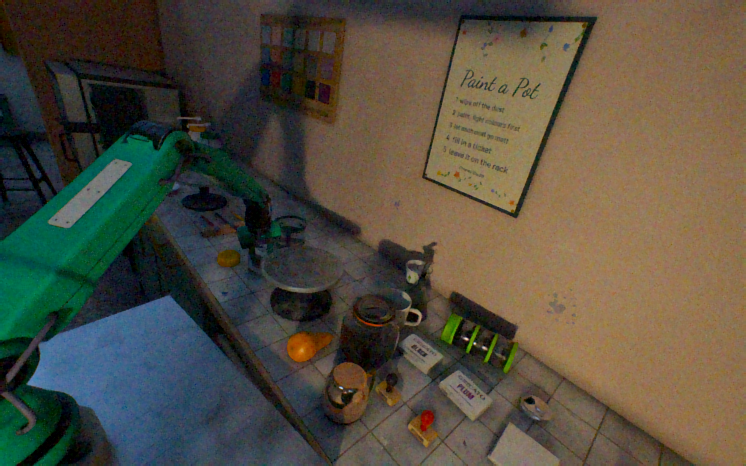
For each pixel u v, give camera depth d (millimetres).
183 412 562
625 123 655
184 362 647
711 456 673
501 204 862
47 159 3711
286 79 1447
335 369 627
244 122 1867
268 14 1457
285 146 1597
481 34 811
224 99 2001
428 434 621
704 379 653
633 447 700
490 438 657
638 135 645
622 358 741
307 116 1418
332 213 1427
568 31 684
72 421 436
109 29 2425
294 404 650
